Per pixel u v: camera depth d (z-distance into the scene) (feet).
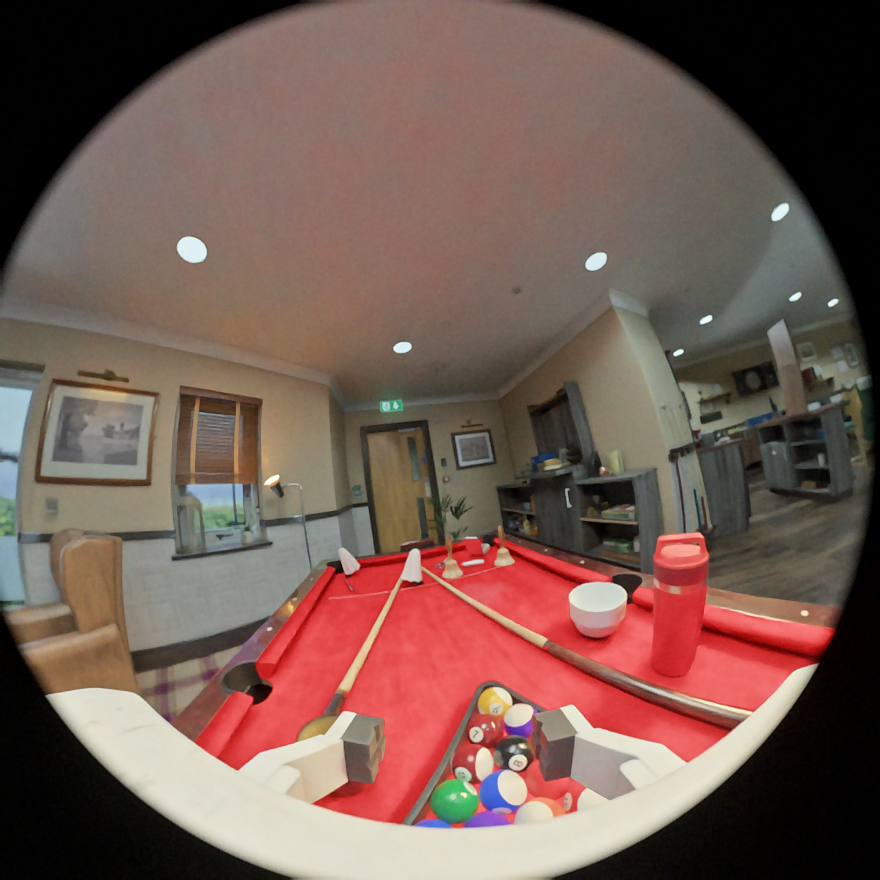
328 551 6.752
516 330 6.956
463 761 0.398
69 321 1.596
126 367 2.983
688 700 0.282
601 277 4.428
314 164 1.853
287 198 2.236
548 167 2.054
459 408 12.476
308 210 2.550
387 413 11.798
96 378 2.205
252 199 2.033
